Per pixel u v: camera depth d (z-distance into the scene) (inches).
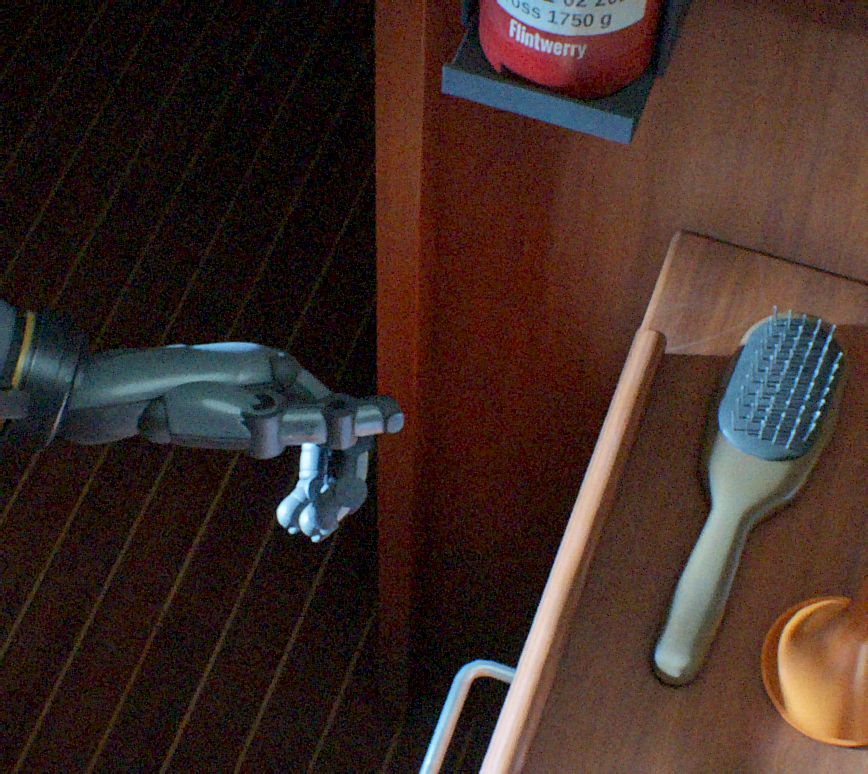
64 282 80.89
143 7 89.19
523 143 43.12
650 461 40.28
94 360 34.55
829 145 39.74
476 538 59.38
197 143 84.95
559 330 48.62
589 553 38.04
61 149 84.67
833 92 38.46
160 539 74.51
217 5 89.32
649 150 41.82
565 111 35.32
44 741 70.07
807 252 42.76
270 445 34.17
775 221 42.29
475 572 61.30
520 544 58.70
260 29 88.56
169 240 82.11
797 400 40.10
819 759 36.83
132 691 71.15
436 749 41.23
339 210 83.08
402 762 69.82
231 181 83.85
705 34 38.38
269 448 34.21
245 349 34.83
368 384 78.39
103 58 87.50
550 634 37.03
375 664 71.85
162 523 74.88
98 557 74.06
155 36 88.25
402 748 70.10
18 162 84.25
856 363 41.65
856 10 36.48
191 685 71.30
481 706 69.93
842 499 39.86
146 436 34.30
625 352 48.40
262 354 34.79
